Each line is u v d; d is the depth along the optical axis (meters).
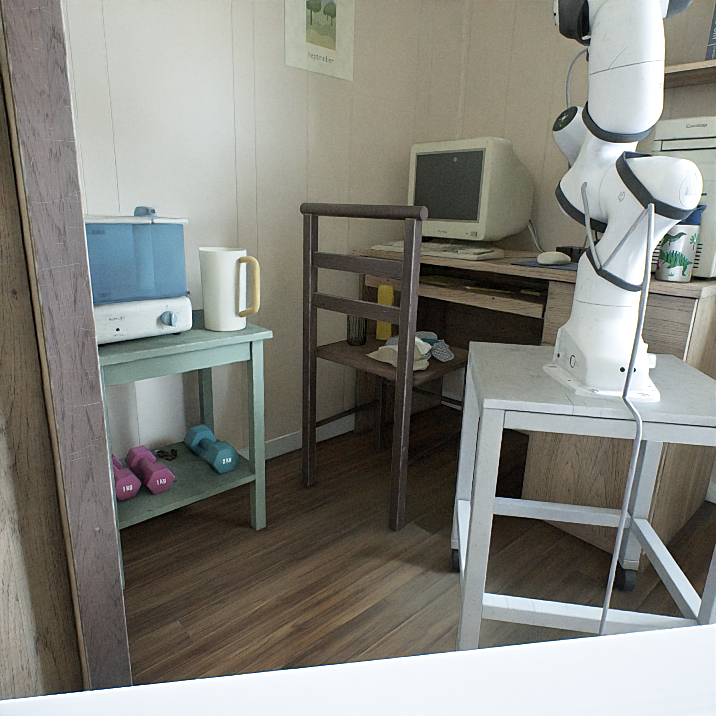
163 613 1.171
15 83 0.642
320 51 1.682
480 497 0.890
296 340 1.877
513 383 0.925
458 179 1.725
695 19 1.548
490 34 2.033
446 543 1.451
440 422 2.279
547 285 1.772
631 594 1.279
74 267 0.730
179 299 1.237
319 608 1.201
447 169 1.753
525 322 2.067
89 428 0.792
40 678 0.887
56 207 0.700
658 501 1.309
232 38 1.484
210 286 1.282
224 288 1.281
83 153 1.296
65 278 0.726
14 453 0.785
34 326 0.781
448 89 2.125
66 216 0.710
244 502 1.618
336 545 1.427
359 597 1.239
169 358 1.198
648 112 0.822
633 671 0.109
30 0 0.634
